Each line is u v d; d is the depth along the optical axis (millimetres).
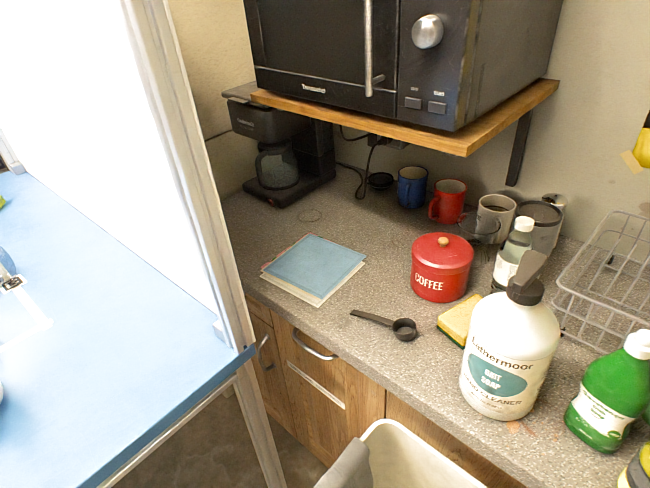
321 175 1287
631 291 860
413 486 766
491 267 951
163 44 504
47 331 917
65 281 1055
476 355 614
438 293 854
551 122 924
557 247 992
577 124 891
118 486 1498
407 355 770
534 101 798
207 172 616
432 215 1120
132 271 1069
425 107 663
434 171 1203
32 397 781
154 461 1563
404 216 1145
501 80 707
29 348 880
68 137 1019
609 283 883
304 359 1062
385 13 632
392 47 652
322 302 896
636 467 515
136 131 723
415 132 701
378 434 733
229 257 712
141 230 991
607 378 545
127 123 732
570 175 951
